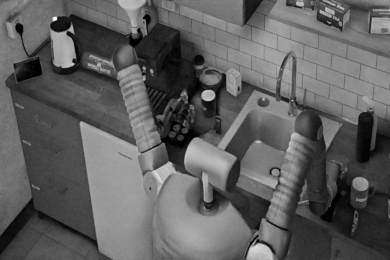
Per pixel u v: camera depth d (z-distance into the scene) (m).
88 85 4.224
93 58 4.292
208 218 2.952
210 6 3.615
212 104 3.941
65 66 4.276
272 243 2.885
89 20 4.619
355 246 3.438
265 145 4.102
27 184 4.787
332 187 3.339
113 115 4.051
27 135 4.470
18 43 4.392
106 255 4.589
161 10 4.265
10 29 4.262
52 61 4.337
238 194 3.725
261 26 3.938
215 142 3.876
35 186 4.691
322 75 3.879
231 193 3.749
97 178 4.257
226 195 3.777
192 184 3.077
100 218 4.433
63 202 4.611
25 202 4.814
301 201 3.346
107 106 4.101
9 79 4.291
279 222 2.891
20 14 4.348
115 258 4.551
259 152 4.069
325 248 3.578
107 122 4.017
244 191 3.660
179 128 3.908
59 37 4.194
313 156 3.021
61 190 4.559
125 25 4.479
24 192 4.780
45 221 4.867
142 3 3.982
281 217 2.894
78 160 4.317
